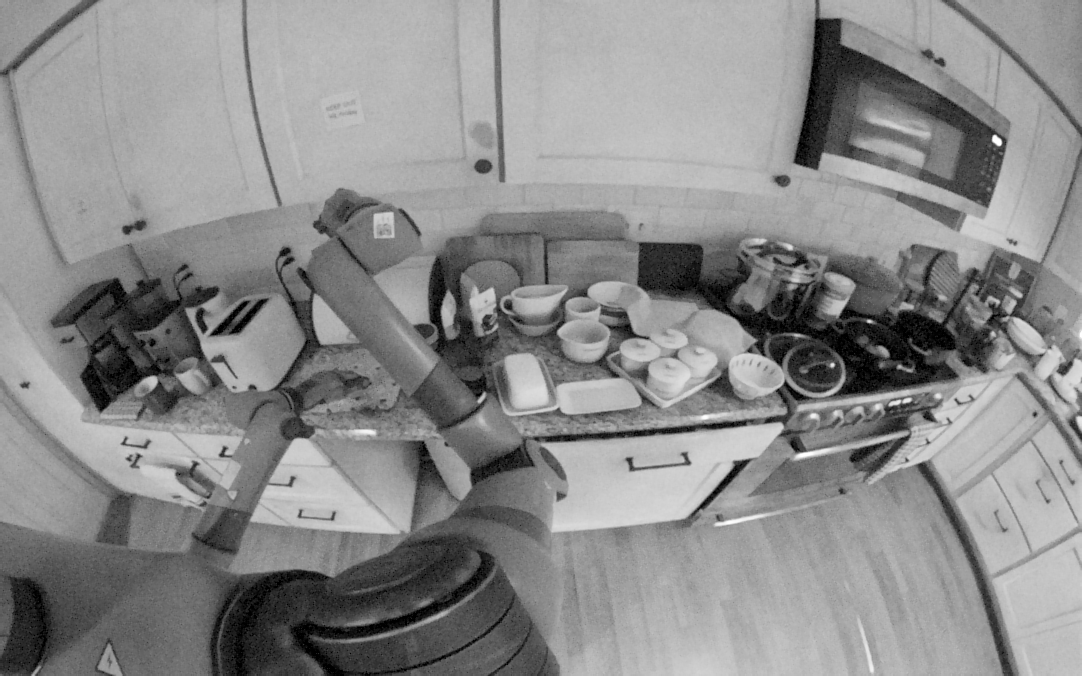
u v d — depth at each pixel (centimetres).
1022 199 61.1
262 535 129.3
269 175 61.8
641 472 99.0
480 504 26.6
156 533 117.3
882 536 121.4
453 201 100.3
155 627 6.9
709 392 83.7
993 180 53.4
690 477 105.1
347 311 36.0
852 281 95.5
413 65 50.7
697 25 45.9
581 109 59.3
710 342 92.5
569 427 76.8
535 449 41.1
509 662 11.4
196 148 53.6
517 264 108.4
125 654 5.1
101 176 49.5
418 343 38.3
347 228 35.0
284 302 87.9
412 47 48.0
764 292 94.4
